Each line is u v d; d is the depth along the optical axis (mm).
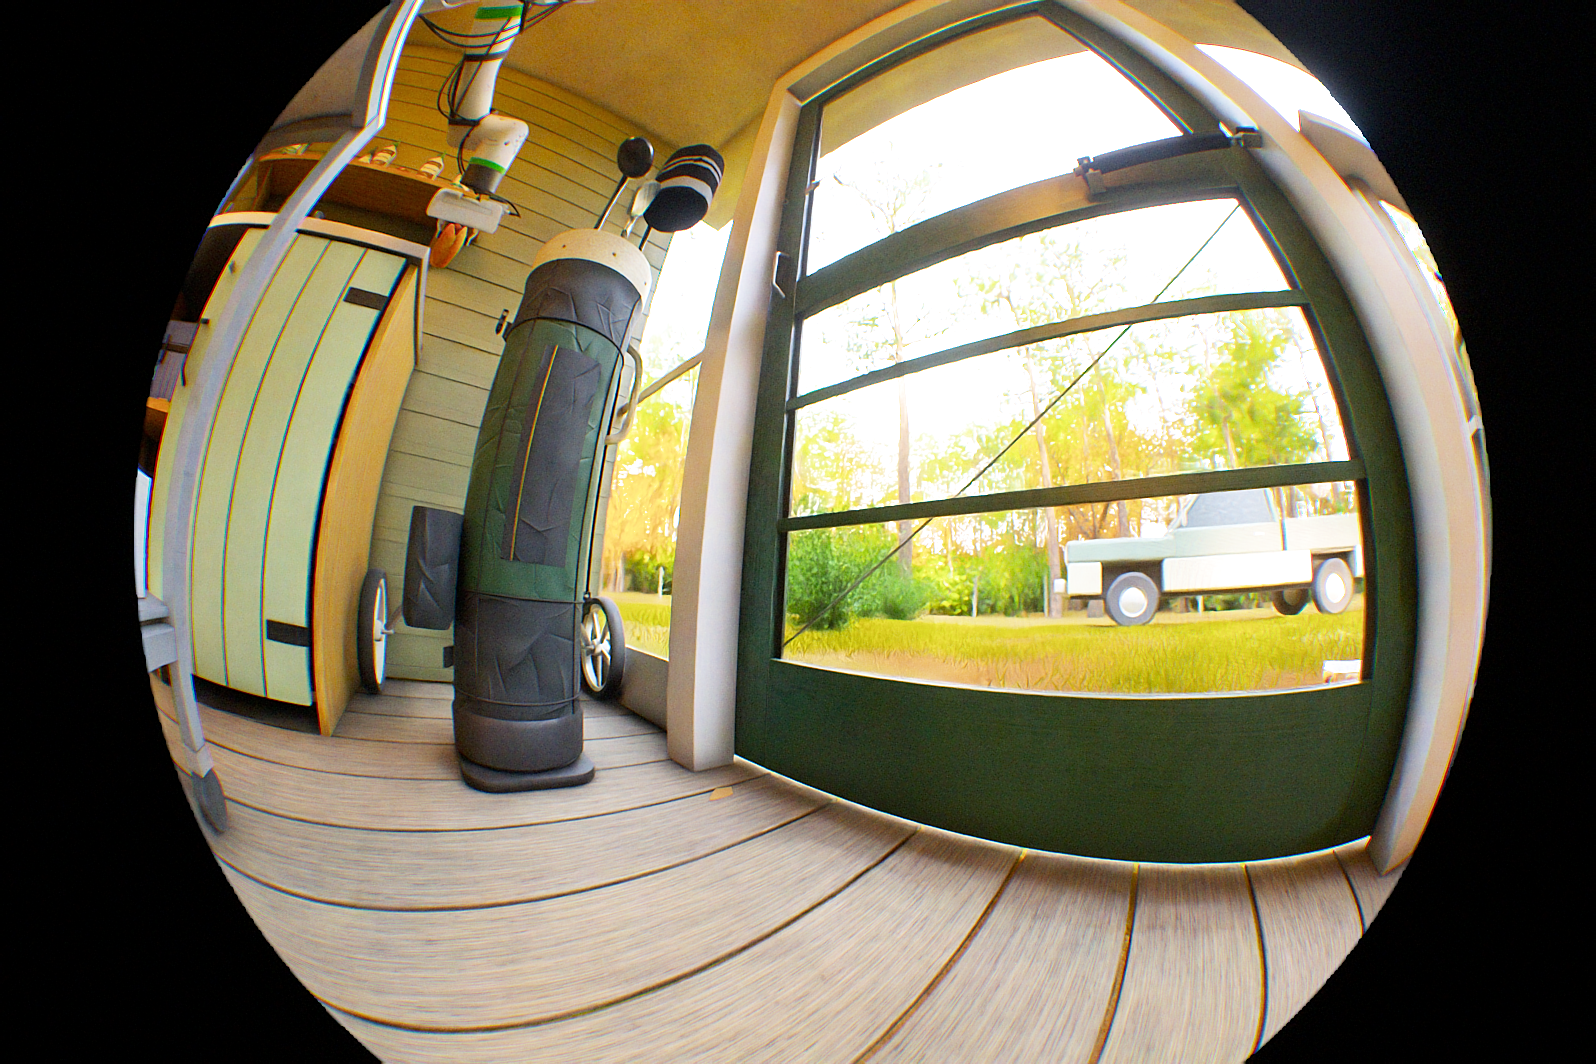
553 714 496
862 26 751
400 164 503
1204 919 150
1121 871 281
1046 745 383
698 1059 110
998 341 493
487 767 420
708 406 746
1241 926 110
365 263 328
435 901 164
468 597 452
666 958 208
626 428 714
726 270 821
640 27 678
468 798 355
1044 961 188
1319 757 159
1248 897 138
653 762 648
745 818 487
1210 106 193
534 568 495
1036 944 213
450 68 434
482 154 468
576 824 388
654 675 884
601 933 218
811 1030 148
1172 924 168
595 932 217
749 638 715
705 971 202
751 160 913
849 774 541
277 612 252
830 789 556
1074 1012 120
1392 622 117
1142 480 361
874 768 518
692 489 733
